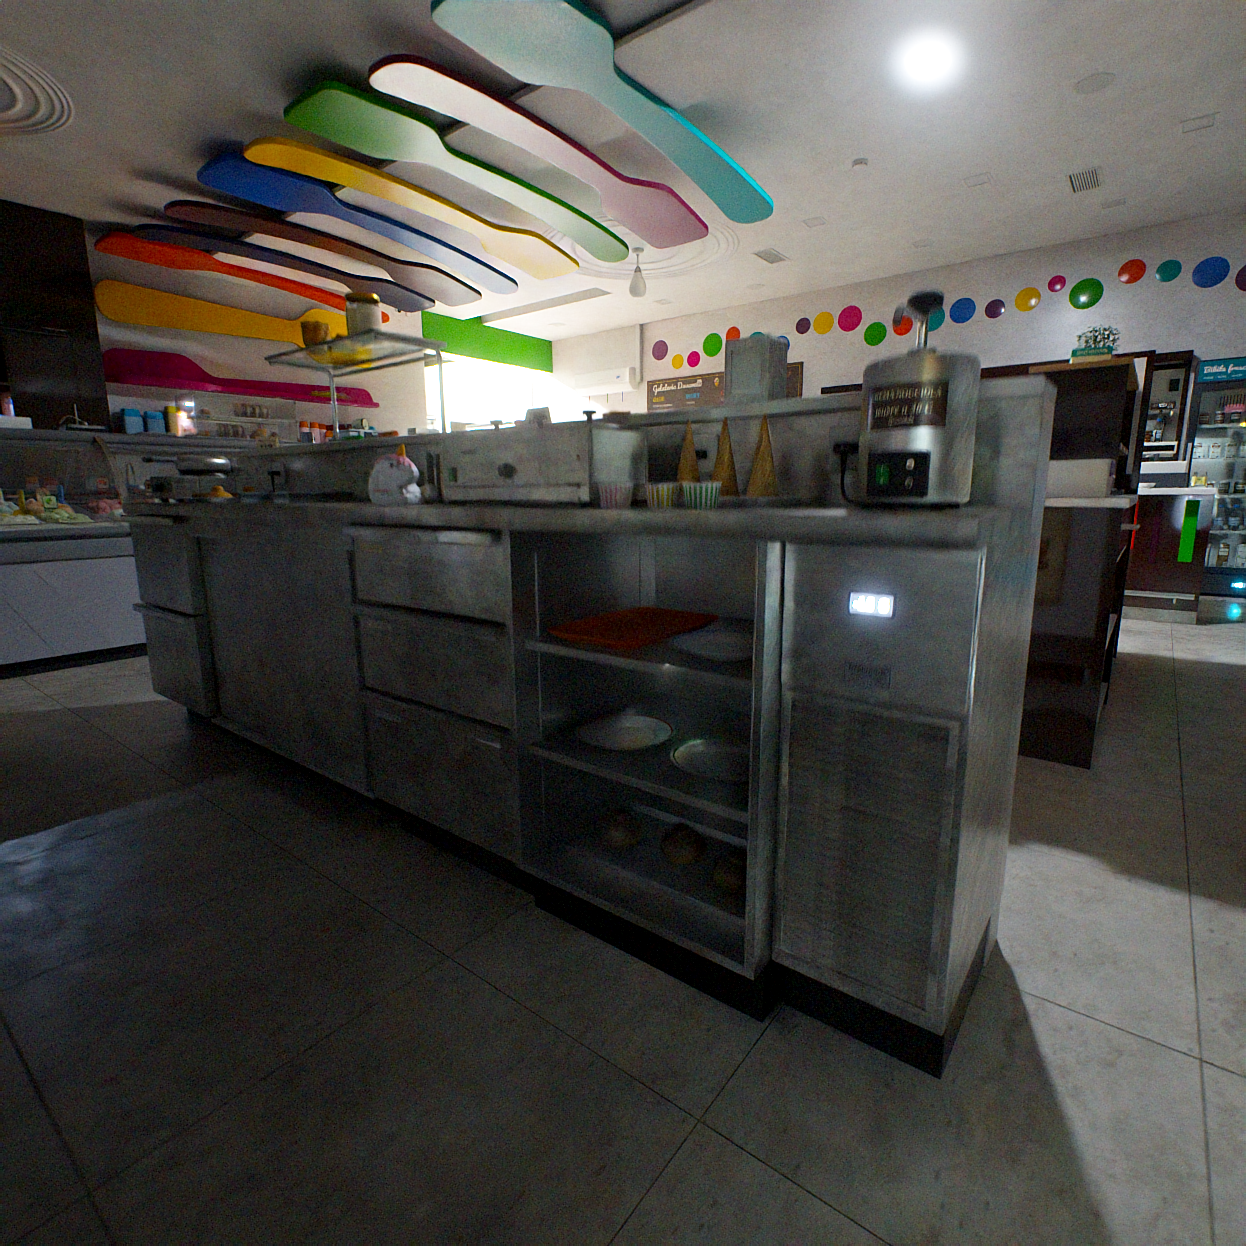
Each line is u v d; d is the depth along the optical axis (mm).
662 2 3147
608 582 1611
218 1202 908
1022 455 1158
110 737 2646
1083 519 2182
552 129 4048
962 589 898
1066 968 1337
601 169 4475
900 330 7531
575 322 9494
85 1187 930
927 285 7305
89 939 1447
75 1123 1024
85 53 3480
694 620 1576
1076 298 6530
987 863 1202
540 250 5779
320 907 1552
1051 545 2246
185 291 6694
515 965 1358
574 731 1528
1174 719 2760
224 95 3857
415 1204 904
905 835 1003
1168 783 2166
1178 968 1335
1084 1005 1242
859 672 1000
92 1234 870
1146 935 1434
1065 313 6604
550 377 10806
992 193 5429
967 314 7110
